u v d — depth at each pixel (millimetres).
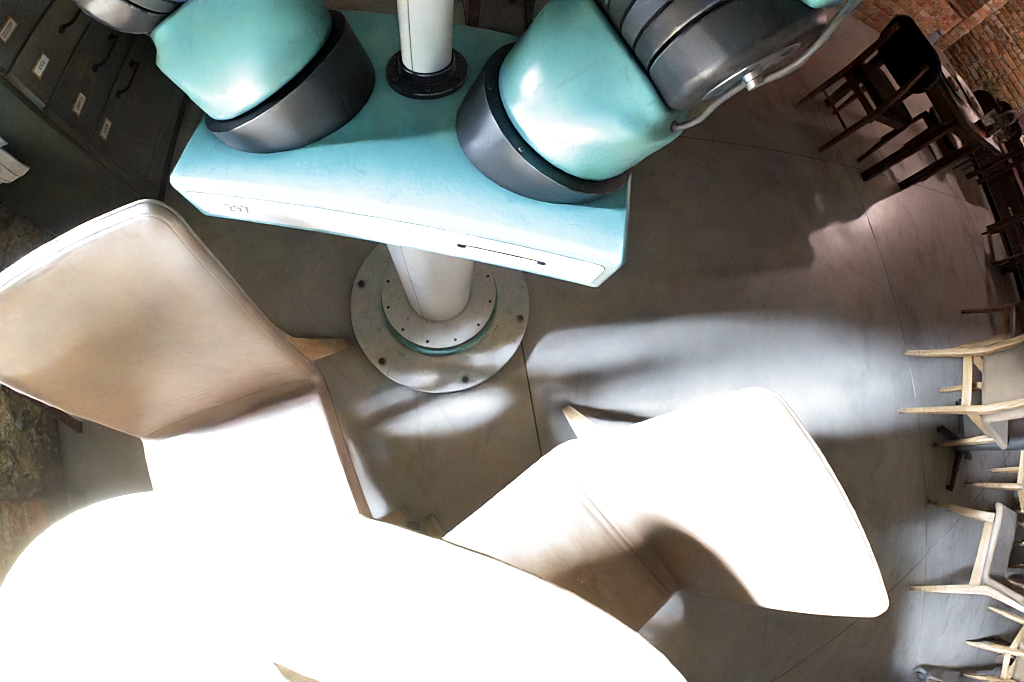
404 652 304
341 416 1017
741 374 1301
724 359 1296
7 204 532
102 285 271
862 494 1346
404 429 1047
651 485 541
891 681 1222
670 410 1217
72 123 499
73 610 217
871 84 1312
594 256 339
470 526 613
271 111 252
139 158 788
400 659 301
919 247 1827
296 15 216
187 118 1058
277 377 558
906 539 1379
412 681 298
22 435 609
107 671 212
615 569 652
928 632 1334
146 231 255
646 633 1060
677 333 1274
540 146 282
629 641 347
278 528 304
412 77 319
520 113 268
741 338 1329
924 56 965
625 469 561
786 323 1395
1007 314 1444
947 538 1471
